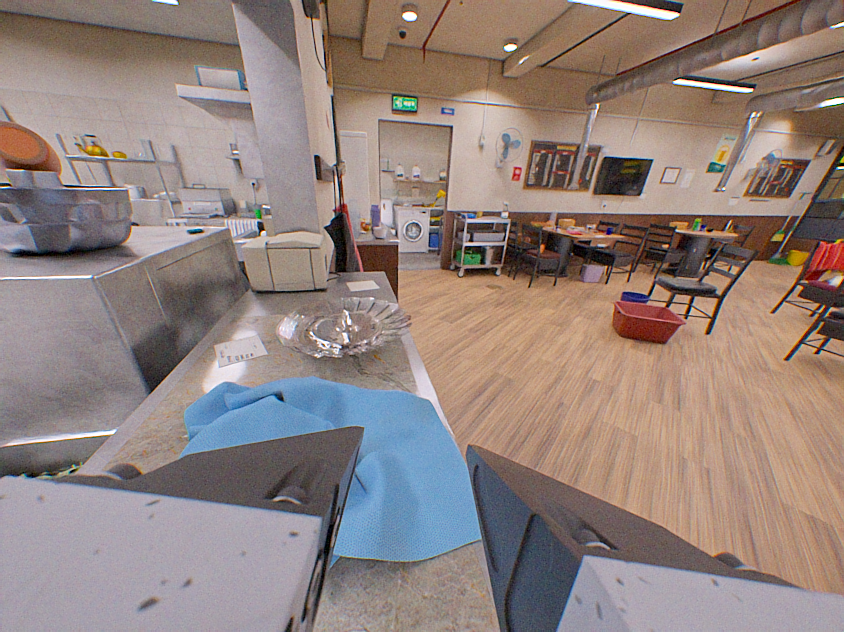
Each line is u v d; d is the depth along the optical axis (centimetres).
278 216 81.2
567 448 153.1
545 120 414.2
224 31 285.4
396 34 318.2
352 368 43.9
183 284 56.5
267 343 49.8
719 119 472.6
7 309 36.6
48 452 36.9
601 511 6.4
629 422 172.2
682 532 117.3
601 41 318.6
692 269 481.3
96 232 46.9
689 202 530.3
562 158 442.2
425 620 18.7
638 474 140.5
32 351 39.3
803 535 118.4
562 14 271.8
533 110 405.0
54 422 44.2
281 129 72.9
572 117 420.6
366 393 37.2
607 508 6.7
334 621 18.6
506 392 193.6
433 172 589.7
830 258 310.2
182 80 315.4
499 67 374.1
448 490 26.6
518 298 363.7
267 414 27.7
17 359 39.3
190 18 265.4
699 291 272.6
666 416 178.1
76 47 289.6
